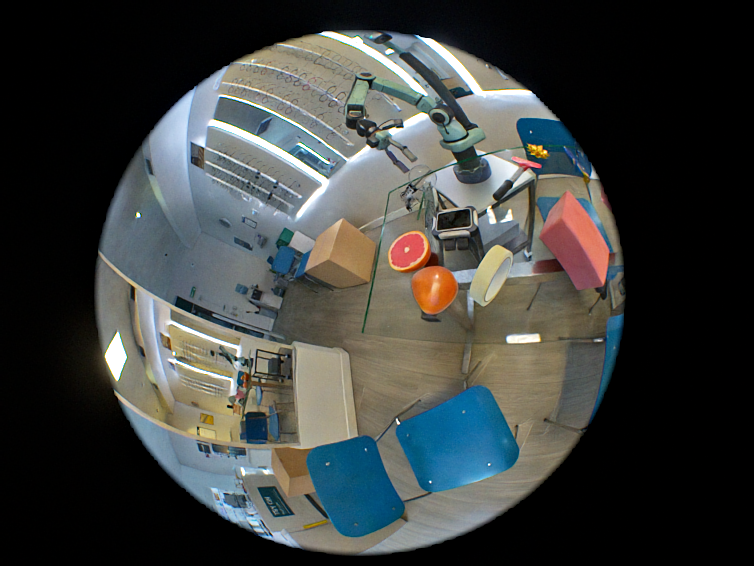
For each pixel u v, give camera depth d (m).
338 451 0.311
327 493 0.177
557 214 0.072
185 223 1.576
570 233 0.058
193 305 2.388
